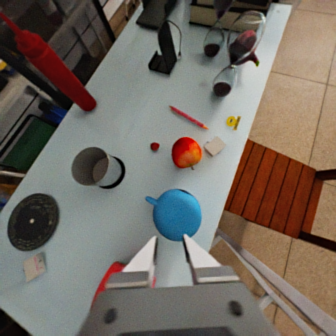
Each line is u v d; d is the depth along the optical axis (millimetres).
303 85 1181
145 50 441
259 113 1154
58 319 275
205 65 402
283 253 888
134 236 301
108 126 380
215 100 369
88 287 284
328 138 1046
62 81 291
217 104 365
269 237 918
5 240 326
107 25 579
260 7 363
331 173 521
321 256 864
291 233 532
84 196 335
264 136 1099
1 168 1114
